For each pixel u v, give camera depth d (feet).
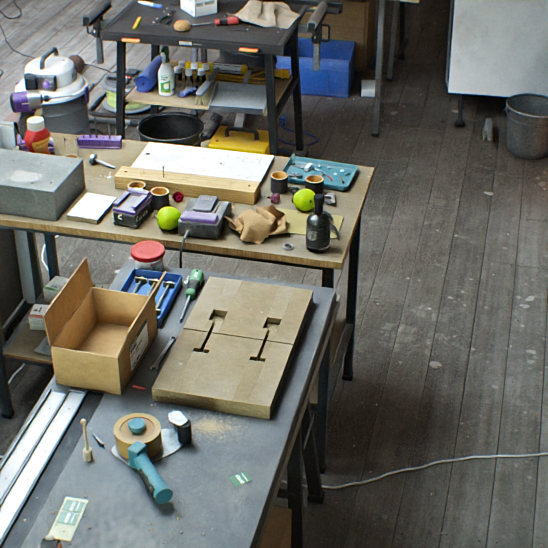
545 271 14.698
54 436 7.986
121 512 7.355
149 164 11.288
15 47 21.550
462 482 11.315
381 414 12.238
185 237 10.058
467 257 14.984
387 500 11.105
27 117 11.294
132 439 7.724
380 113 17.916
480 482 11.312
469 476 11.390
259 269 14.709
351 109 18.990
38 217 10.467
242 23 15.321
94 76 20.225
